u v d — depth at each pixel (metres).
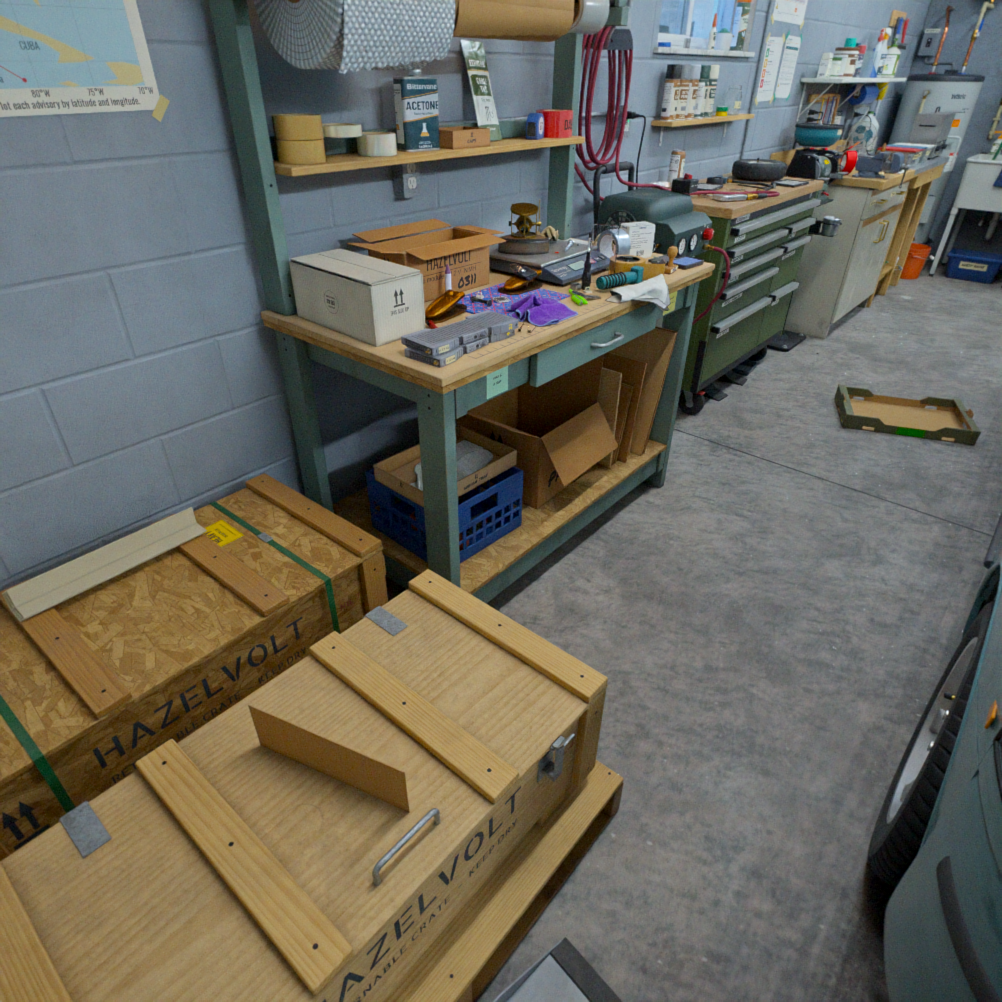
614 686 1.769
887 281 4.837
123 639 1.323
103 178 1.346
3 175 1.224
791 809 1.479
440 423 1.447
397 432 2.289
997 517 2.462
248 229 1.618
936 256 5.286
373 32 1.285
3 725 1.148
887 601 2.065
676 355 2.308
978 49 5.025
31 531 1.490
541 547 2.030
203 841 0.962
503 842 1.183
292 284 1.630
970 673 1.091
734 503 2.523
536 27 1.690
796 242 3.220
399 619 1.379
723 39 3.001
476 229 1.906
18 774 1.080
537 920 1.281
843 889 1.336
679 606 2.035
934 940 0.876
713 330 2.863
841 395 3.205
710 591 2.095
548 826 1.315
